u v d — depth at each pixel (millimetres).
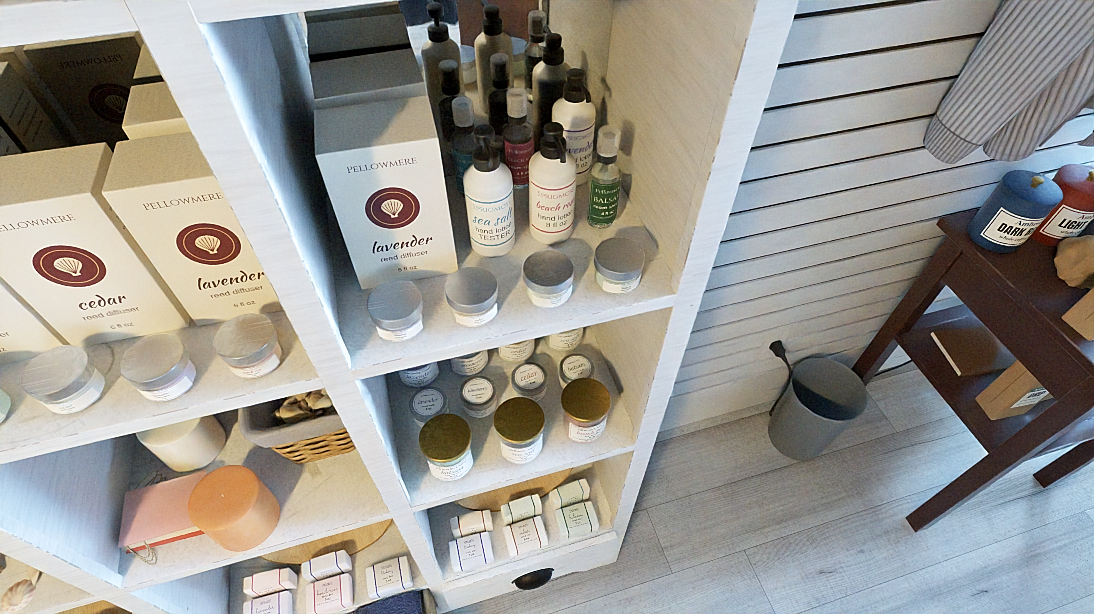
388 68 684
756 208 1183
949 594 1563
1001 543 1647
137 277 625
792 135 1047
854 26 910
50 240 567
